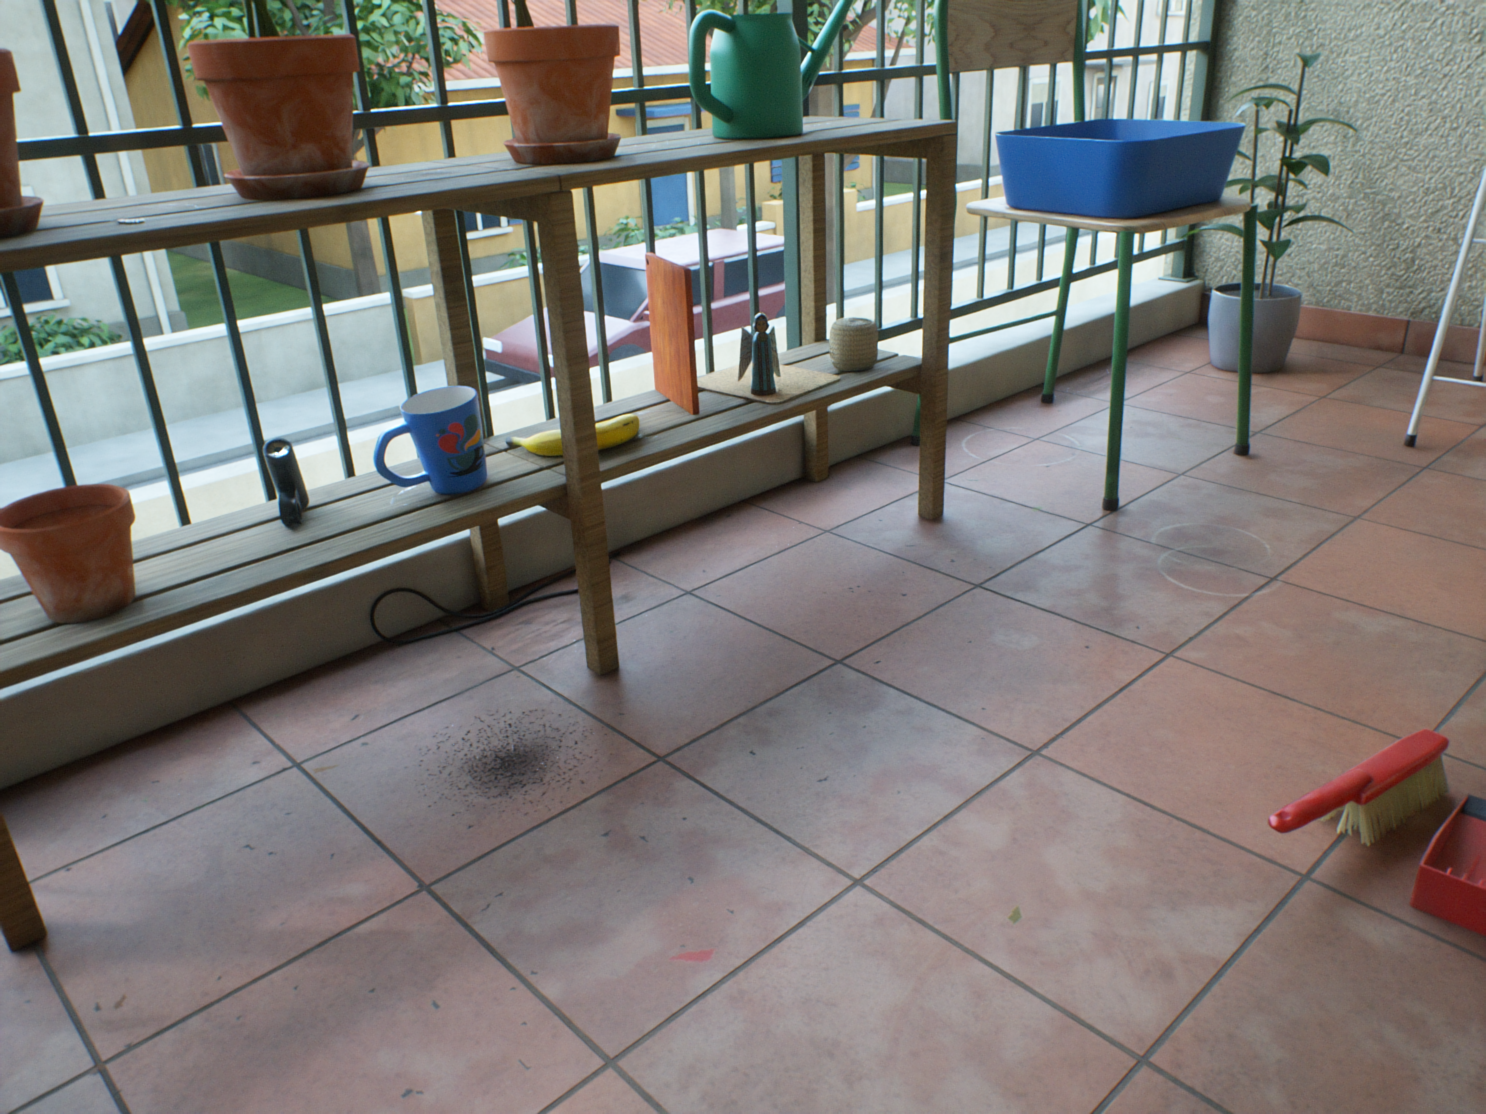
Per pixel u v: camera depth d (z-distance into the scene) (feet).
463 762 4.349
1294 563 5.596
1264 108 8.996
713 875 3.711
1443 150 8.208
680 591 5.595
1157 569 5.598
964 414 7.900
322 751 4.456
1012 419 7.760
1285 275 9.277
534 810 4.061
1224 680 4.654
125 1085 3.051
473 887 3.706
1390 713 4.390
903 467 7.015
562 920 3.551
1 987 3.392
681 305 5.174
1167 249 9.500
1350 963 3.261
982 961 3.325
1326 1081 2.908
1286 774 4.071
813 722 4.498
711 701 4.670
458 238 5.147
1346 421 7.445
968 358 7.850
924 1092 2.928
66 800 4.232
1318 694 4.531
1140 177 5.835
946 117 6.478
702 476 6.341
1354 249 8.841
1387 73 8.312
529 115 4.331
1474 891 3.309
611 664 4.909
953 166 5.542
